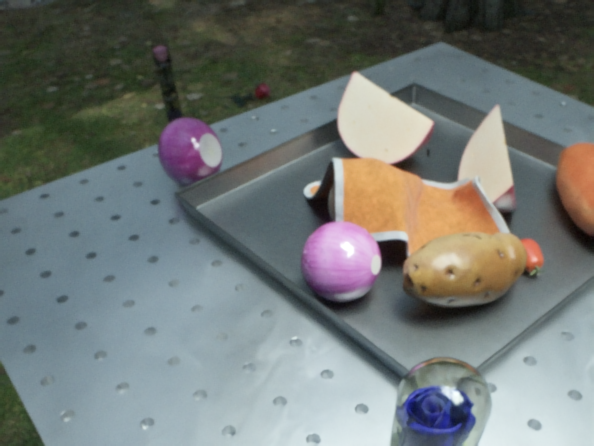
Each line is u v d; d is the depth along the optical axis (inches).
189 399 18.69
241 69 106.79
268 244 23.59
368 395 18.56
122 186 26.70
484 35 112.92
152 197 26.06
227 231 24.23
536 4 122.19
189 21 122.48
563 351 19.48
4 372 61.38
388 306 21.08
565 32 112.59
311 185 26.03
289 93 99.97
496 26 113.12
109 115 97.01
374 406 18.28
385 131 25.79
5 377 61.03
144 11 127.01
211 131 24.63
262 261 21.47
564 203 23.51
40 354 20.16
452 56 34.42
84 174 27.46
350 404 18.36
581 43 109.09
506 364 19.20
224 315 21.10
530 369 19.03
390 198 20.92
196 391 18.97
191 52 112.57
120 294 22.00
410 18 119.75
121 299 21.82
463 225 23.61
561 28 113.95
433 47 35.32
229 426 18.05
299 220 24.56
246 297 21.67
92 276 22.72
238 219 24.74
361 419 17.98
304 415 18.15
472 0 111.91
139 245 23.87
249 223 24.54
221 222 24.64
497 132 22.98
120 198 26.09
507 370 19.03
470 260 18.55
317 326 20.59
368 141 26.44
